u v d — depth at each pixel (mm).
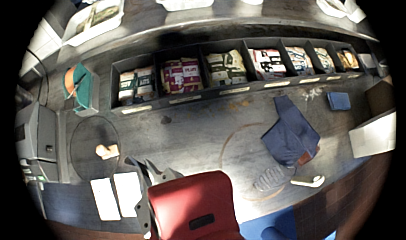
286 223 1183
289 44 548
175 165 464
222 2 439
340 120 505
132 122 494
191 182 119
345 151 474
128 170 456
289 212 1211
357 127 456
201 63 519
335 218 1167
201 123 496
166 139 482
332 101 500
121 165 459
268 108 511
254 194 444
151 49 563
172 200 106
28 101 480
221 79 490
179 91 488
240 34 587
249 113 505
